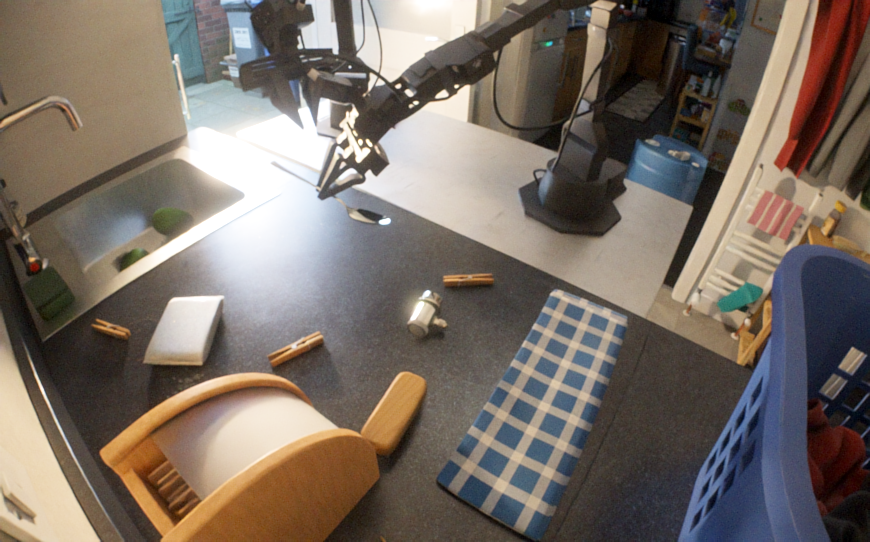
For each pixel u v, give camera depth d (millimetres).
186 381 462
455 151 1012
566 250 735
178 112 980
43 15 574
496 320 570
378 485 393
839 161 1131
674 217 852
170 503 245
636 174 1808
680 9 5256
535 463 406
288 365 495
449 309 581
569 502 386
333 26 1799
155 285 582
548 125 673
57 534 191
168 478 246
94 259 824
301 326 543
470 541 356
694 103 3331
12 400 279
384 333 543
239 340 517
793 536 136
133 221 882
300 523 293
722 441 353
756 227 1565
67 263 604
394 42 1656
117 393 436
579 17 3535
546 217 795
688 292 1912
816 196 1280
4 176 648
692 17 5218
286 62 576
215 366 483
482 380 496
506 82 1902
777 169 1394
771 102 1273
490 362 517
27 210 726
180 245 654
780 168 1336
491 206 829
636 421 457
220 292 580
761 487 203
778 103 1267
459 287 615
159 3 791
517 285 625
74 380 439
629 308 632
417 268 642
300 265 633
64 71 677
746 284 1622
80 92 733
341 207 759
